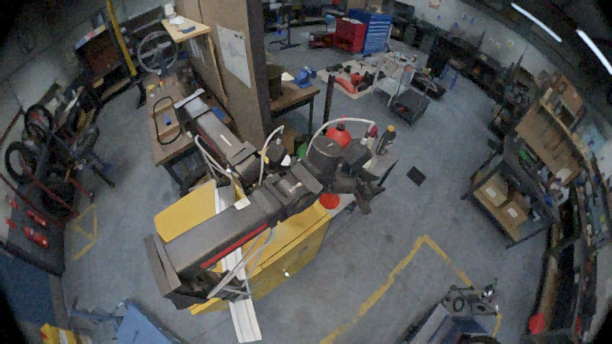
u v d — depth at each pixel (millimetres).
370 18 3640
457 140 2690
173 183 1952
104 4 1735
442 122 2944
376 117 2825
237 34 624
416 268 1539
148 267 1349
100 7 1695
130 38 2990
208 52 987
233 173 369
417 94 2860
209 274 312
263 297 1369
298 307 1339
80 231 1324
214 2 648
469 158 2461
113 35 2285
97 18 1738
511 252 1511
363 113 2859
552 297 759
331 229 1554
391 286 1449
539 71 2564
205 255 211
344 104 2968
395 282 1469
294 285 1452
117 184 1848
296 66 3738
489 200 1754
